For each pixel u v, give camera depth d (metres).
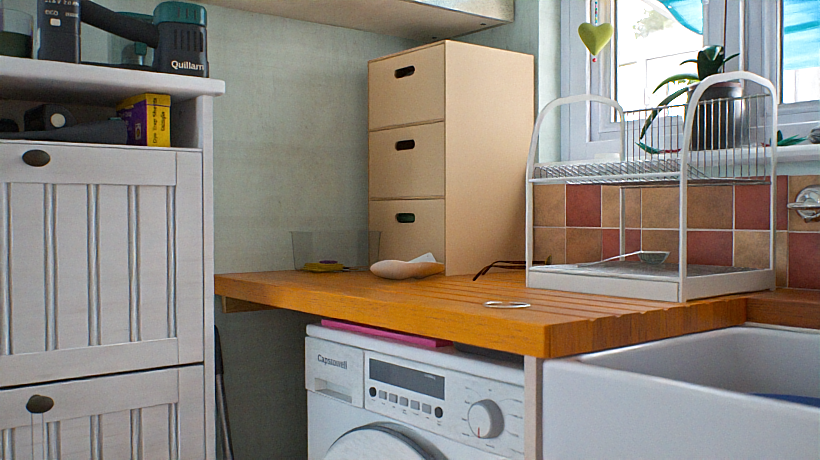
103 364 1.226
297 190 1.810
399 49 1.990
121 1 1.551
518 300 1.169
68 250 1.195
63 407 1.190
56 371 1.183
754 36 1.471
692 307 1.110
